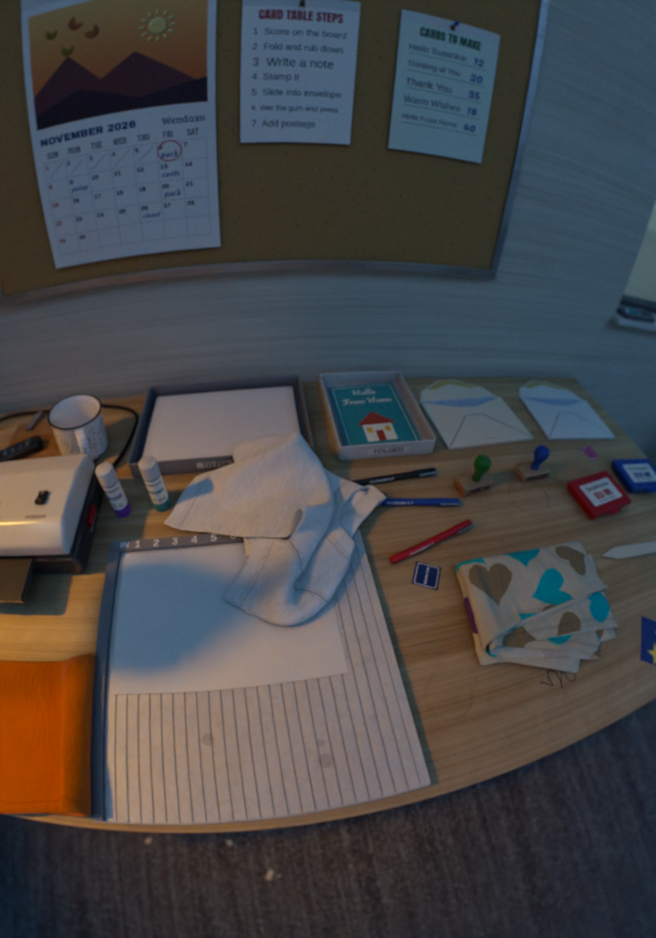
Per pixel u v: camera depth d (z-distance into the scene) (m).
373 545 0.515
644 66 0.385
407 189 0.547
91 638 0.388
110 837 0.666
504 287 0.708
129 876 0.602
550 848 0.691
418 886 0.652
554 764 0.869
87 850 0.624
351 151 0.494
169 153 0.443
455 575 0.488
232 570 0.462
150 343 0.664
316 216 0.559
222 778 0.297
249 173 0.494
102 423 0.579
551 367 0.870
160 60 0.346
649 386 0.980
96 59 0.318
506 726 0.350
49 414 0.532
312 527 0.474
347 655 0.399
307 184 0.521
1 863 0.516
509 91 0.437
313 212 0.554
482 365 0.835
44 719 0.304
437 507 0.568
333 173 0.515
